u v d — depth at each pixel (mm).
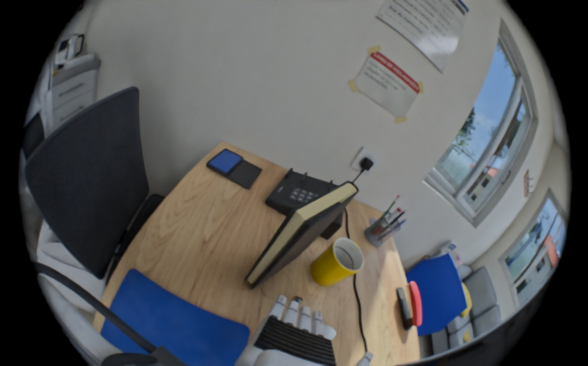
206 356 135
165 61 416
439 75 375
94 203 217
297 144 587
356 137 552
